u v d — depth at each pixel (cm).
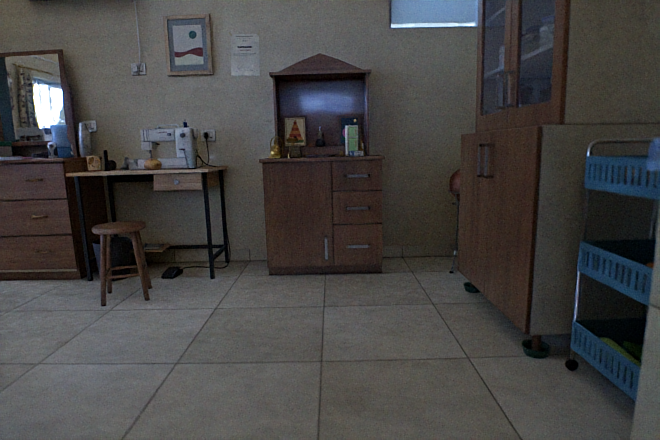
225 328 202.3
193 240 324.4
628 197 151.5
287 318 212.6
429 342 182.0
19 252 279.5
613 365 127.8
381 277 275.7
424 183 314.9
